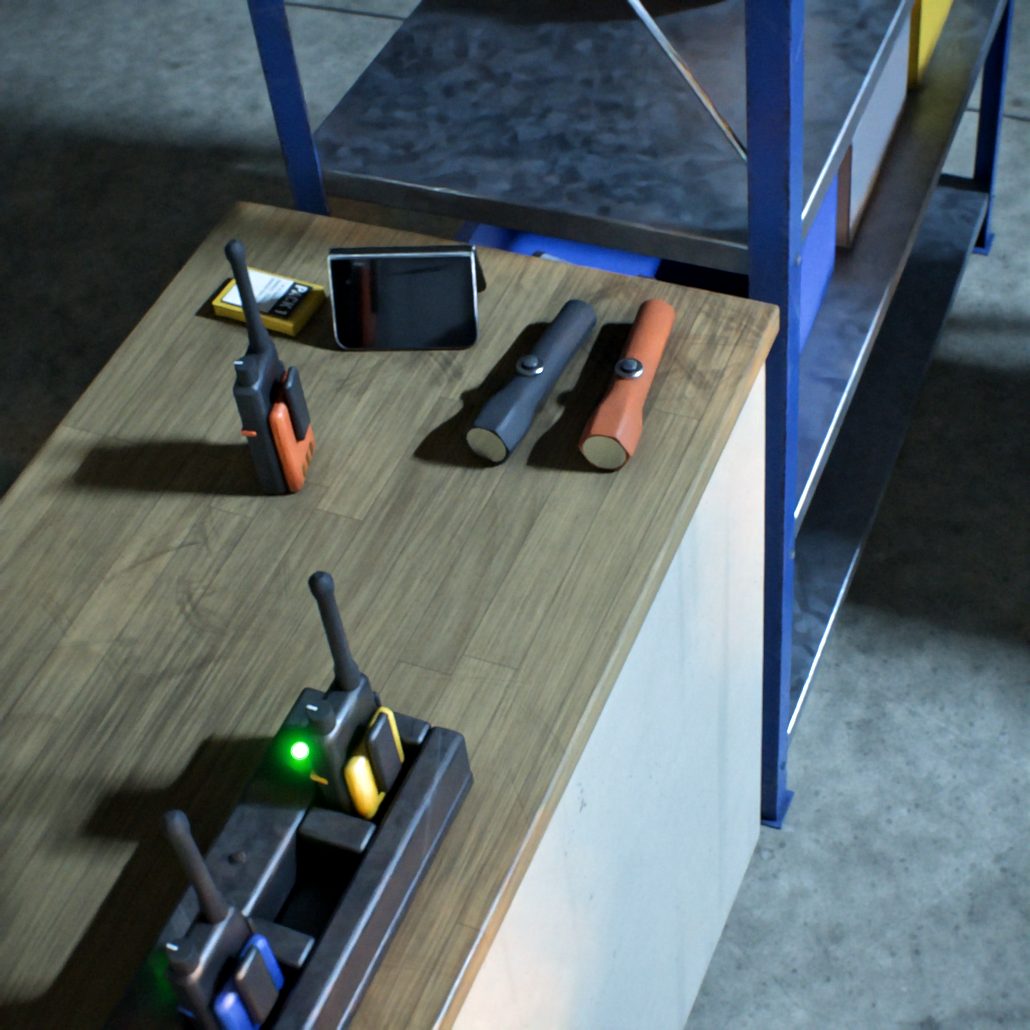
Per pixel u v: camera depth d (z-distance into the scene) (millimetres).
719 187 1586
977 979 2019
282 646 1279
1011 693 2286
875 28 1738
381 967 1097
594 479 1360
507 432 1356
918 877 2119
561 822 1252
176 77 3460
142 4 3669
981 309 2783
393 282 1453
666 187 1593
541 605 1282
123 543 1363
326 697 1075
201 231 3111
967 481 2542
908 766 2228
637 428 1356
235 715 1241
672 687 1475
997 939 2051
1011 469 2549
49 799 1206
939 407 2647
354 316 1470
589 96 1701
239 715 1241
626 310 1486
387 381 1456
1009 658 2324
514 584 1297
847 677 2331
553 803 1184
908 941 2063
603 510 1337
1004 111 3130
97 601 1325
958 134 3095
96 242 3122
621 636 1256
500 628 1271
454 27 1808
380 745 1077
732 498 1519
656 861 1582
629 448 1342
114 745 1233
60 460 1432
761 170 1455
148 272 3048
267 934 1050
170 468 1413
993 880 2105
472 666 1250
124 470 1417
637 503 1339
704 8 1789
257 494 1384
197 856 930
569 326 1434
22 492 1411
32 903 1151
